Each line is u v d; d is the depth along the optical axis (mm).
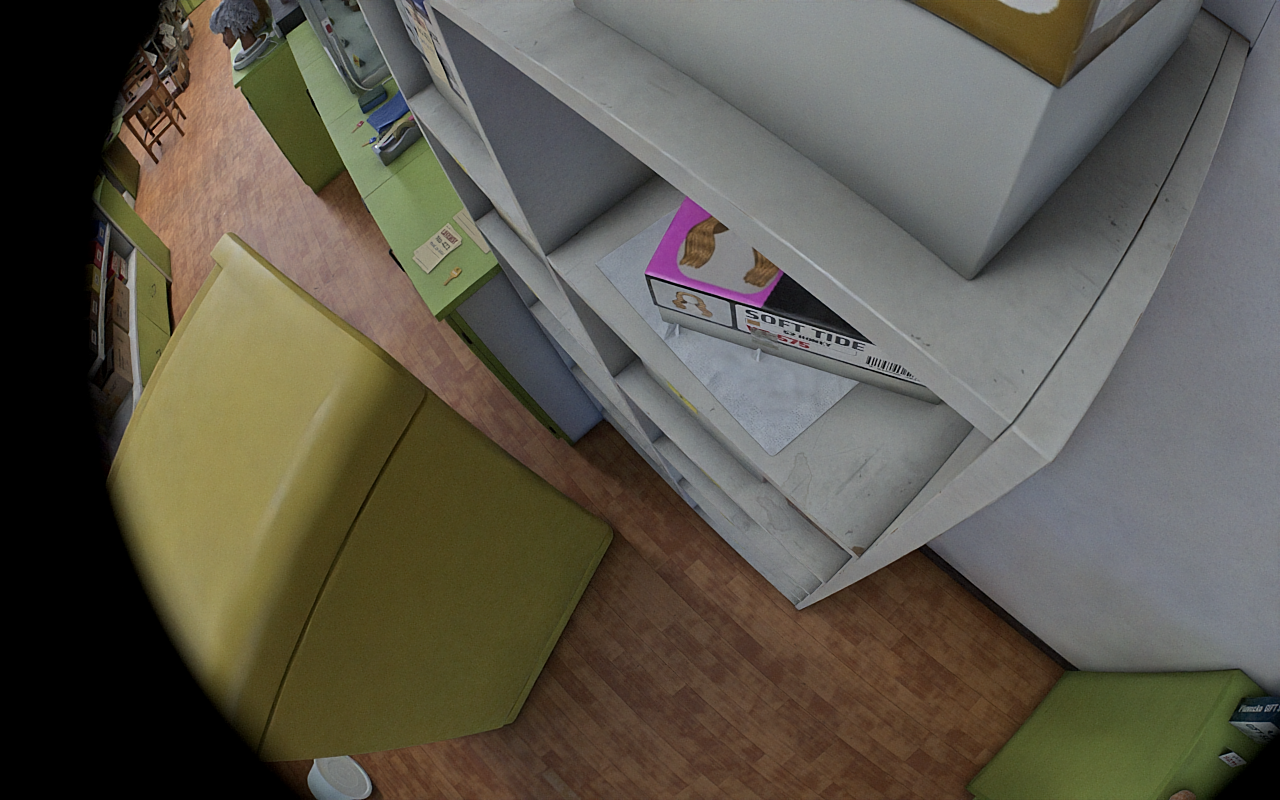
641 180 657
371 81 1574
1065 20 102
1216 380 522
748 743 1472
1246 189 378
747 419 523
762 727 1500
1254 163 357
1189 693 838
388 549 795
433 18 351
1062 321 183
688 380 544
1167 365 576
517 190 528
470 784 1337
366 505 729
